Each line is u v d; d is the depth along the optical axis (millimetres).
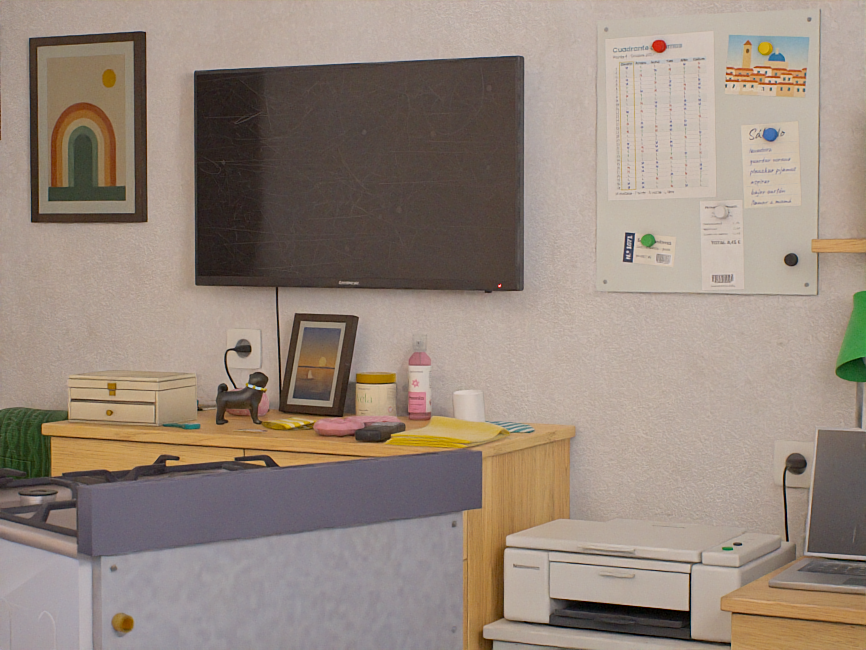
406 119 3664
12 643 2424
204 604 2377
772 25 3400
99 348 4147
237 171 3851
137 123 4047
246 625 2418
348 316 3777
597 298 3594
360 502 2506
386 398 3691
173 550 2345
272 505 2417
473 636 3275
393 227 3689
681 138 3490
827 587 2903
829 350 3390
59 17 4157
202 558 2372
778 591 2913
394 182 3683
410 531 2582
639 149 3529
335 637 2509
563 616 3215
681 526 3372
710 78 3458
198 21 3987
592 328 3602
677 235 3502
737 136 3440
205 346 4016
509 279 3578
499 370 3697
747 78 3426
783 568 3109
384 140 3689
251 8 3925
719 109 3453
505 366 3691
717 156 3459
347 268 3741
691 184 3485
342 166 3736
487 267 3598
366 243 3718
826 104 3372
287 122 3790
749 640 2866
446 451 2631
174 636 2351
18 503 2762
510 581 3254
